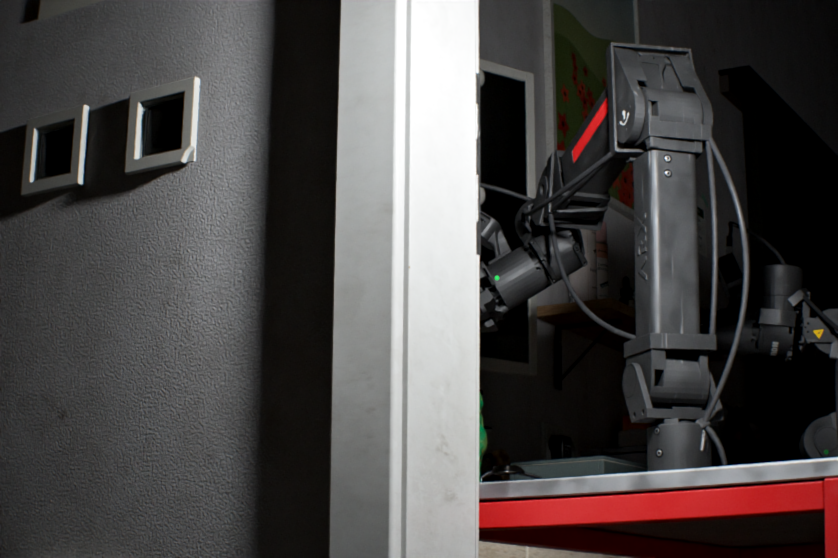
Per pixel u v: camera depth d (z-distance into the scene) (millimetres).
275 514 1250
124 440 1352
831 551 1170
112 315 1390
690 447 1391
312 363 1261
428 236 1261
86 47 1483
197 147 1376
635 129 1476
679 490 1266
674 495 1254
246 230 1326
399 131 1248
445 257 1282
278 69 1345
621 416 3147
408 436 1199
